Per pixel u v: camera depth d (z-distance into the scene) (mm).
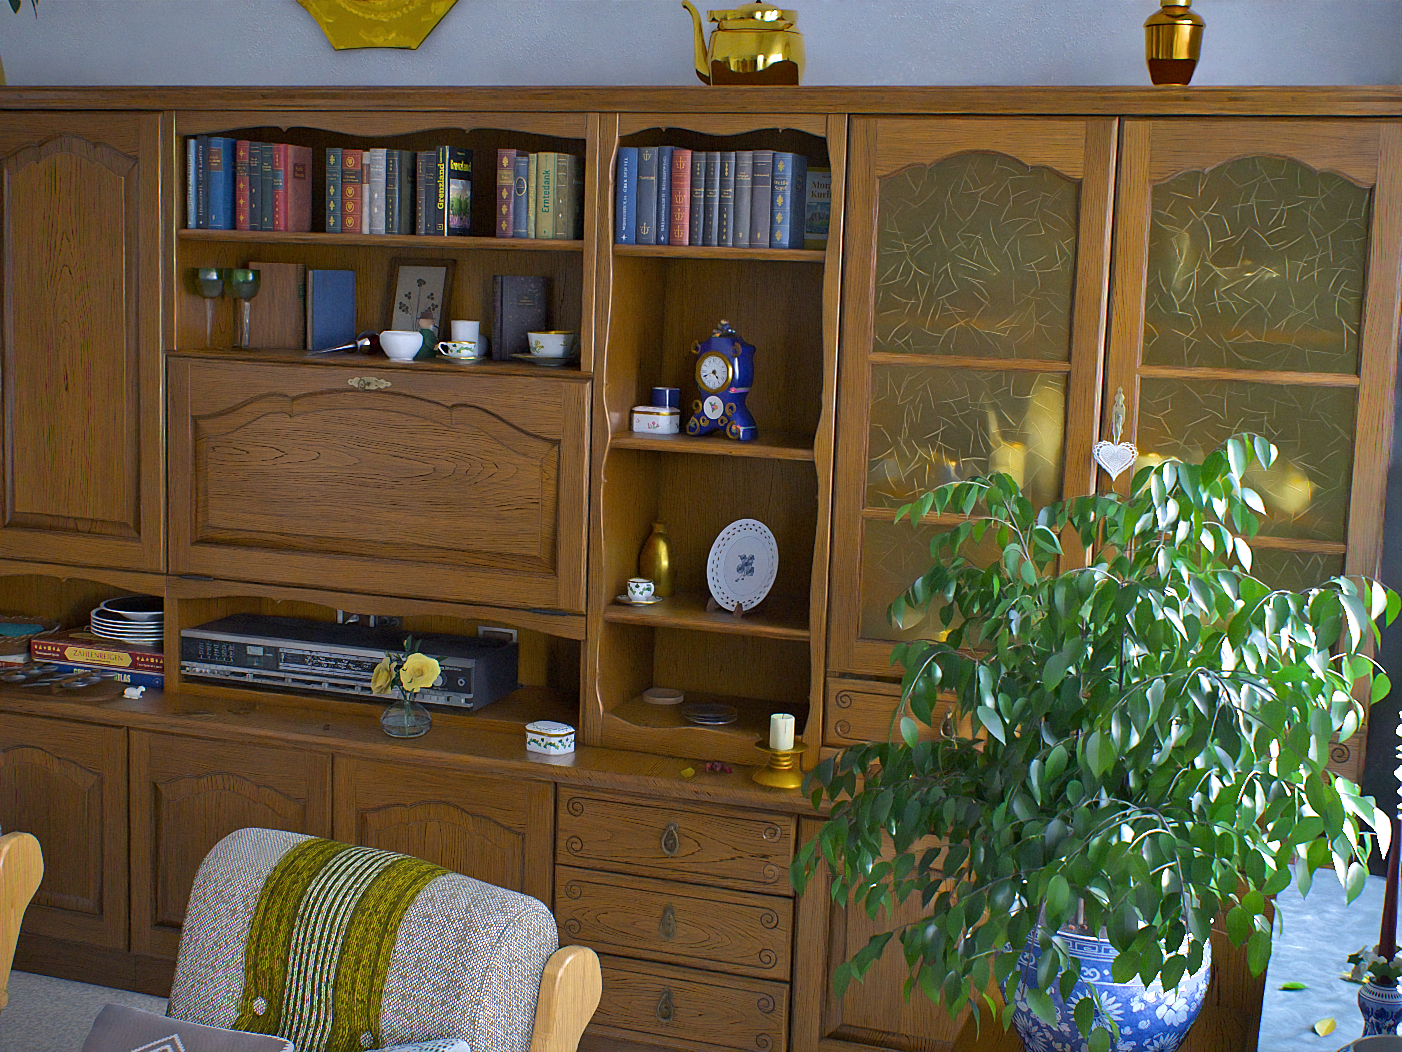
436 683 4325
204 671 4541
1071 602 2746
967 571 3666
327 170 4303
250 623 4671
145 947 4473
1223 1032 3324
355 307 4707
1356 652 2665
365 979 2735
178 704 4474
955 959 2827
